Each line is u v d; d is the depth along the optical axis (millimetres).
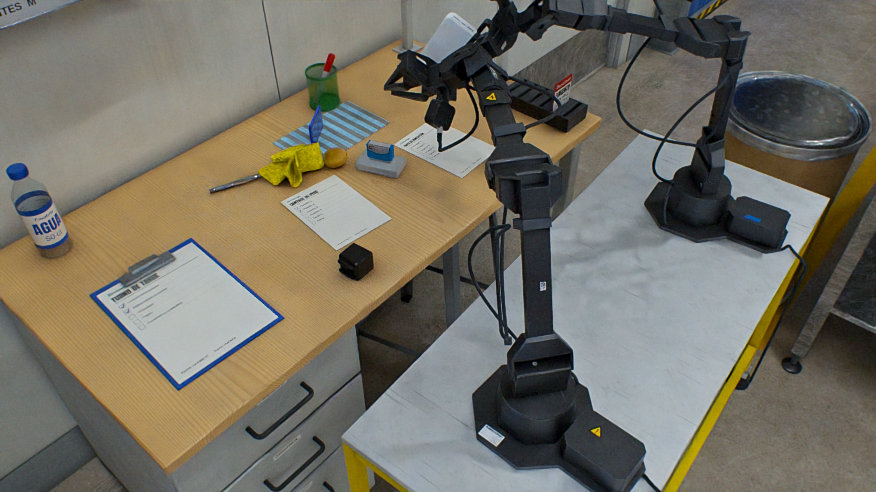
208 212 1563
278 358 1272
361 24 2013
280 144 1745
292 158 1631
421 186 1629
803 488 1903
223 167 1682
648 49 3657
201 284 1399
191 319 1334
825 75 3466
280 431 1383
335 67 1827
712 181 1501
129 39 1503
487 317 1385
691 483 1914
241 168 1679
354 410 1578
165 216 1554
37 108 1420
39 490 1870
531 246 1058
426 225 1531
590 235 1556
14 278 1418
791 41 3717
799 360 2212
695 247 1528
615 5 3310
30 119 1419
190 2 1573
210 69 1692
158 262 1433
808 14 3944
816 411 2078
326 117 1831
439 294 2417
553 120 1788
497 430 1192
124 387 1227
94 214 1559
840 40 3725
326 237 1502
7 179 1438
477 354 1319
